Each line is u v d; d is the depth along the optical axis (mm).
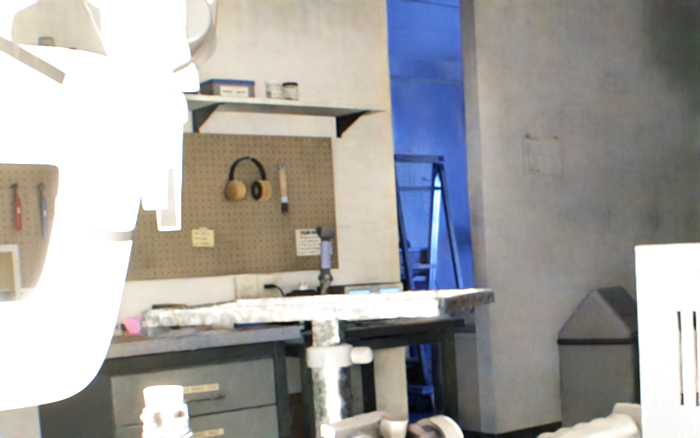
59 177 3491
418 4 7053
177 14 508
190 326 3410
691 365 626
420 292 2722
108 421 2977
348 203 4322
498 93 5704
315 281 4231
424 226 9149
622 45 6367
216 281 3935
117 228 787
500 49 5701
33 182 3432
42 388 802
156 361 3043
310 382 3549
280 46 4075
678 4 6717
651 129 6576
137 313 3728
